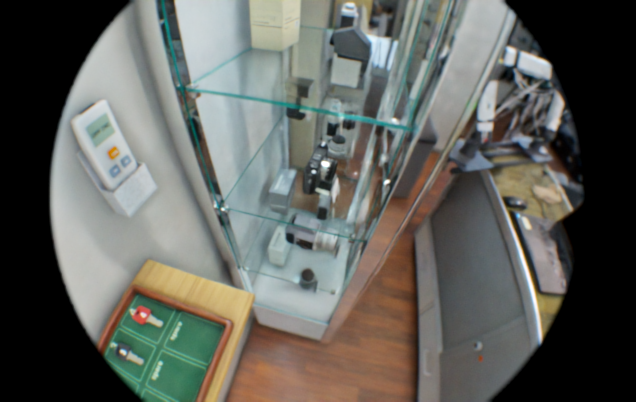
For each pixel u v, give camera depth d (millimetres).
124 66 268
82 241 260
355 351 1253
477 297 885
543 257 661
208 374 274
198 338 314
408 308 1443
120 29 239
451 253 1189
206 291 368
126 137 304
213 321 332
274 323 1173
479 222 1002
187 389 267
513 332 617
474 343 767
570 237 688
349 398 1091
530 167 1050
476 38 202
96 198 275
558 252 677
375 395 1106
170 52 291
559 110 935
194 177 456
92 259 280
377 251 492
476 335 819
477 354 749
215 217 544
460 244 1122
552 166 2839
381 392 1117
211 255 646
